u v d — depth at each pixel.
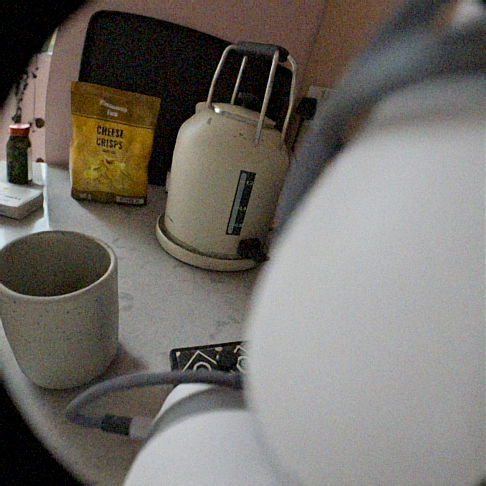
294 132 0.679
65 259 0.205
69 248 0.202
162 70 0.504
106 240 0.365
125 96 0.393
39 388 0.180
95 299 0.164
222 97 0.583
